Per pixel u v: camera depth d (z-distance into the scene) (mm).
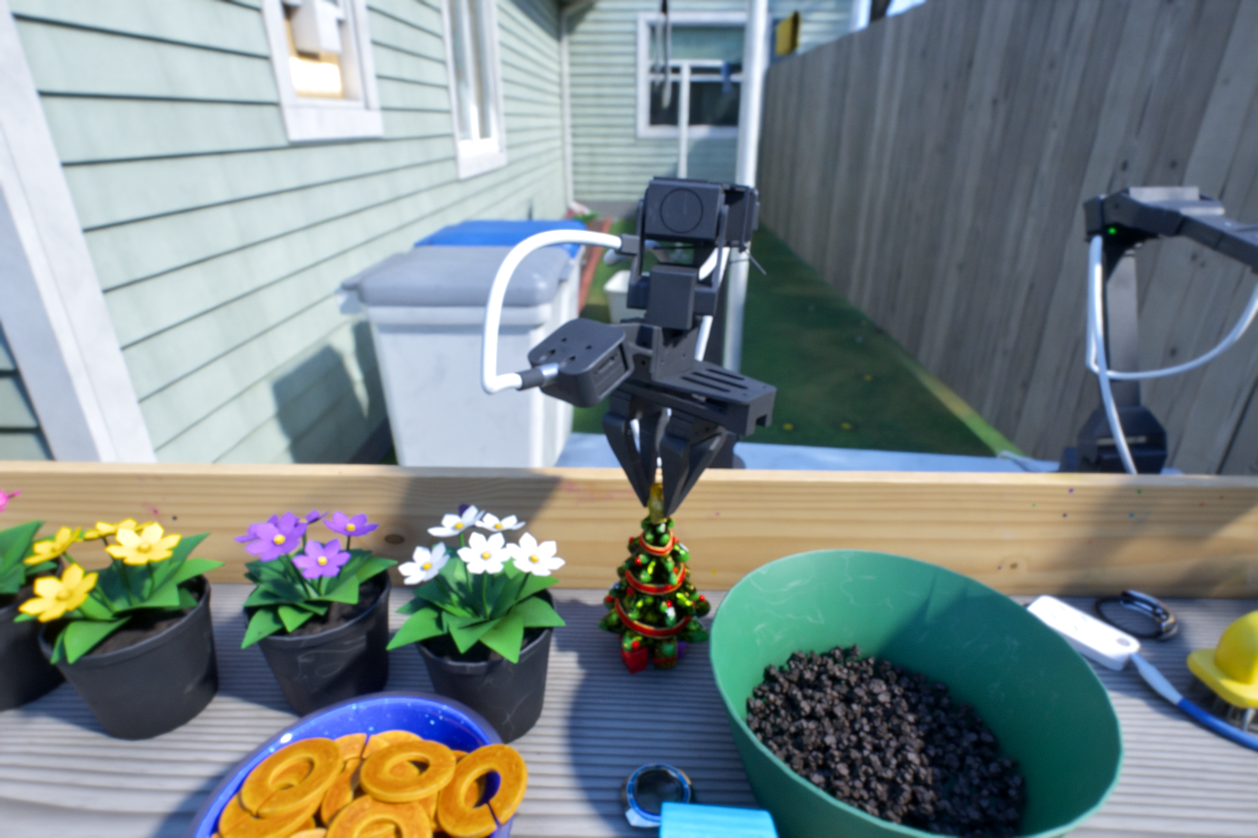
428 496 583
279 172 1896
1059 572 604
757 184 8681
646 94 8317
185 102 1516
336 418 2269
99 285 1268
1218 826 415
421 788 348
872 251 4283
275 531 443
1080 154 2247
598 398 373
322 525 598
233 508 592
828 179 5327
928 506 578
